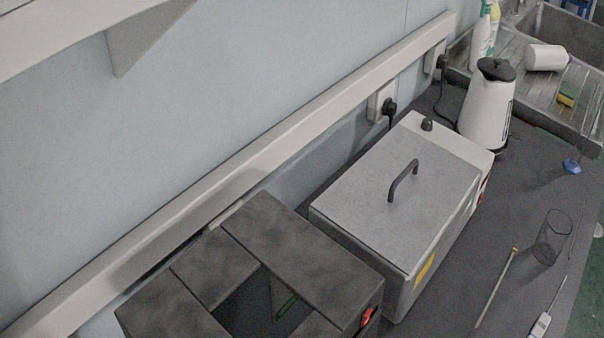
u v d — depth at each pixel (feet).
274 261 1.947
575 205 3.293
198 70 2.090
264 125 2.676
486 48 4.526
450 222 2.583
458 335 2.531
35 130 1.521
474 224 3.184
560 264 2.865
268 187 2.977
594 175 3.565
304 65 2.749
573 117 4.060
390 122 3.700
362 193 2.734
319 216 2.637
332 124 3.319
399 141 3.110
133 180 2.034
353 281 1.863
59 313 1.802
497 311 2.631
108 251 2.028
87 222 1.898
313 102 2.928
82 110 1.666
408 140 3.119
